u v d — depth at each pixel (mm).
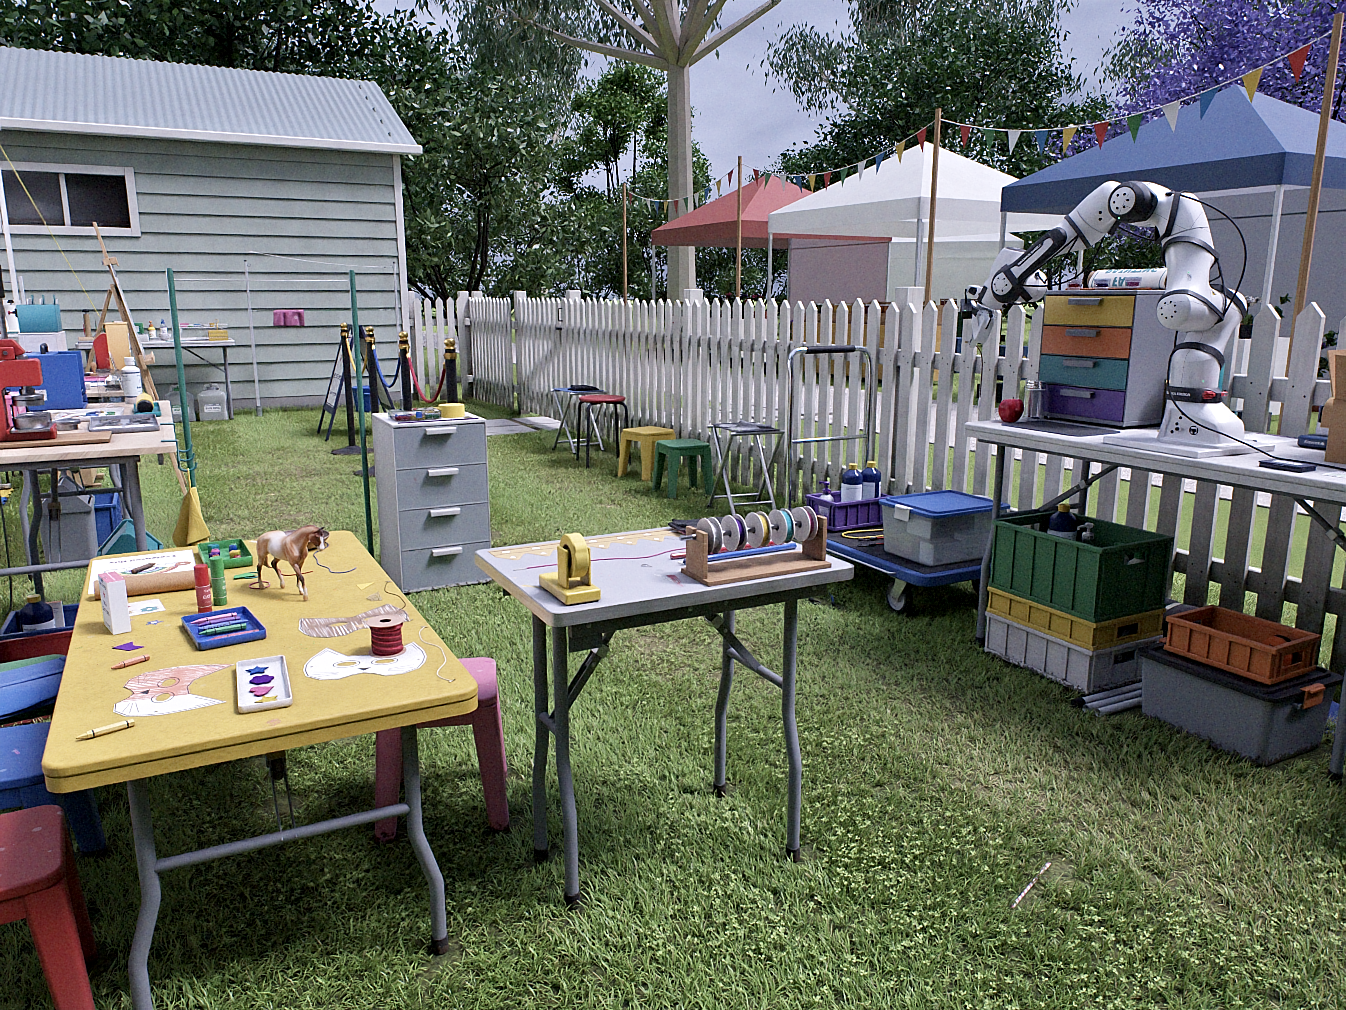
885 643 3133
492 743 2009
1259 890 1817
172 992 1576
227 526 4756
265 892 1844
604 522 4729
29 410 3055
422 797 2167
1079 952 1673
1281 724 2307
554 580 1622
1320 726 2397
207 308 8815
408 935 1718
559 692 1727
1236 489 2947
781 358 5037
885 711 2637
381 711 1472
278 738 1411
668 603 1612
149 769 1338
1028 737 2461
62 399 3089
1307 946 1660
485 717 1998
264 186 8844
